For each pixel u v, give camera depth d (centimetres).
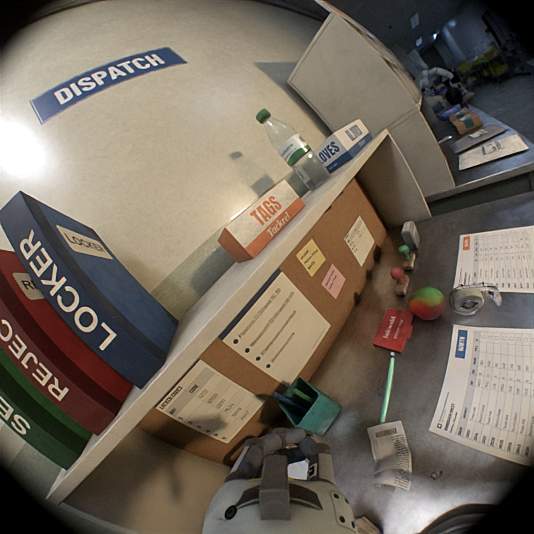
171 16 35.0
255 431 32.0
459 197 42.0
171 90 34.8
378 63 30.9
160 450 20.8
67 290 10.4
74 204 24.2
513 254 19.1
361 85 39.1
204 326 14.4
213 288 29.2
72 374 9.8
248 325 35.0
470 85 315.7
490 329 17.0
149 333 16.0
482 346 16.7
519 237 19.1
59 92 20.2
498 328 15.9
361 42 28.7
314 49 37.4
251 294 16.6
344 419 25.9
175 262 32.9
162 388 11.9
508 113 100.3
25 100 15.4
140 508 8.7
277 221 25.3
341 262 49.3
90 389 10.4
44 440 5.8
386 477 12.5
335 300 46.6
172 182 34.0
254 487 5.5
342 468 18.1
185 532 8.5
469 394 13.9
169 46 34.7
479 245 27.7
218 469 24.9
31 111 17.0
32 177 19.2
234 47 46.5
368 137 41.3
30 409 6.5
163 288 31.3
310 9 102.2
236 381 32.2
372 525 7.7
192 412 27.2
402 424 18.3
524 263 16.3
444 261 34.5
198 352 13.8
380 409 22.9
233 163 40.9
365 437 20.5
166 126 34.0
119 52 27.2
